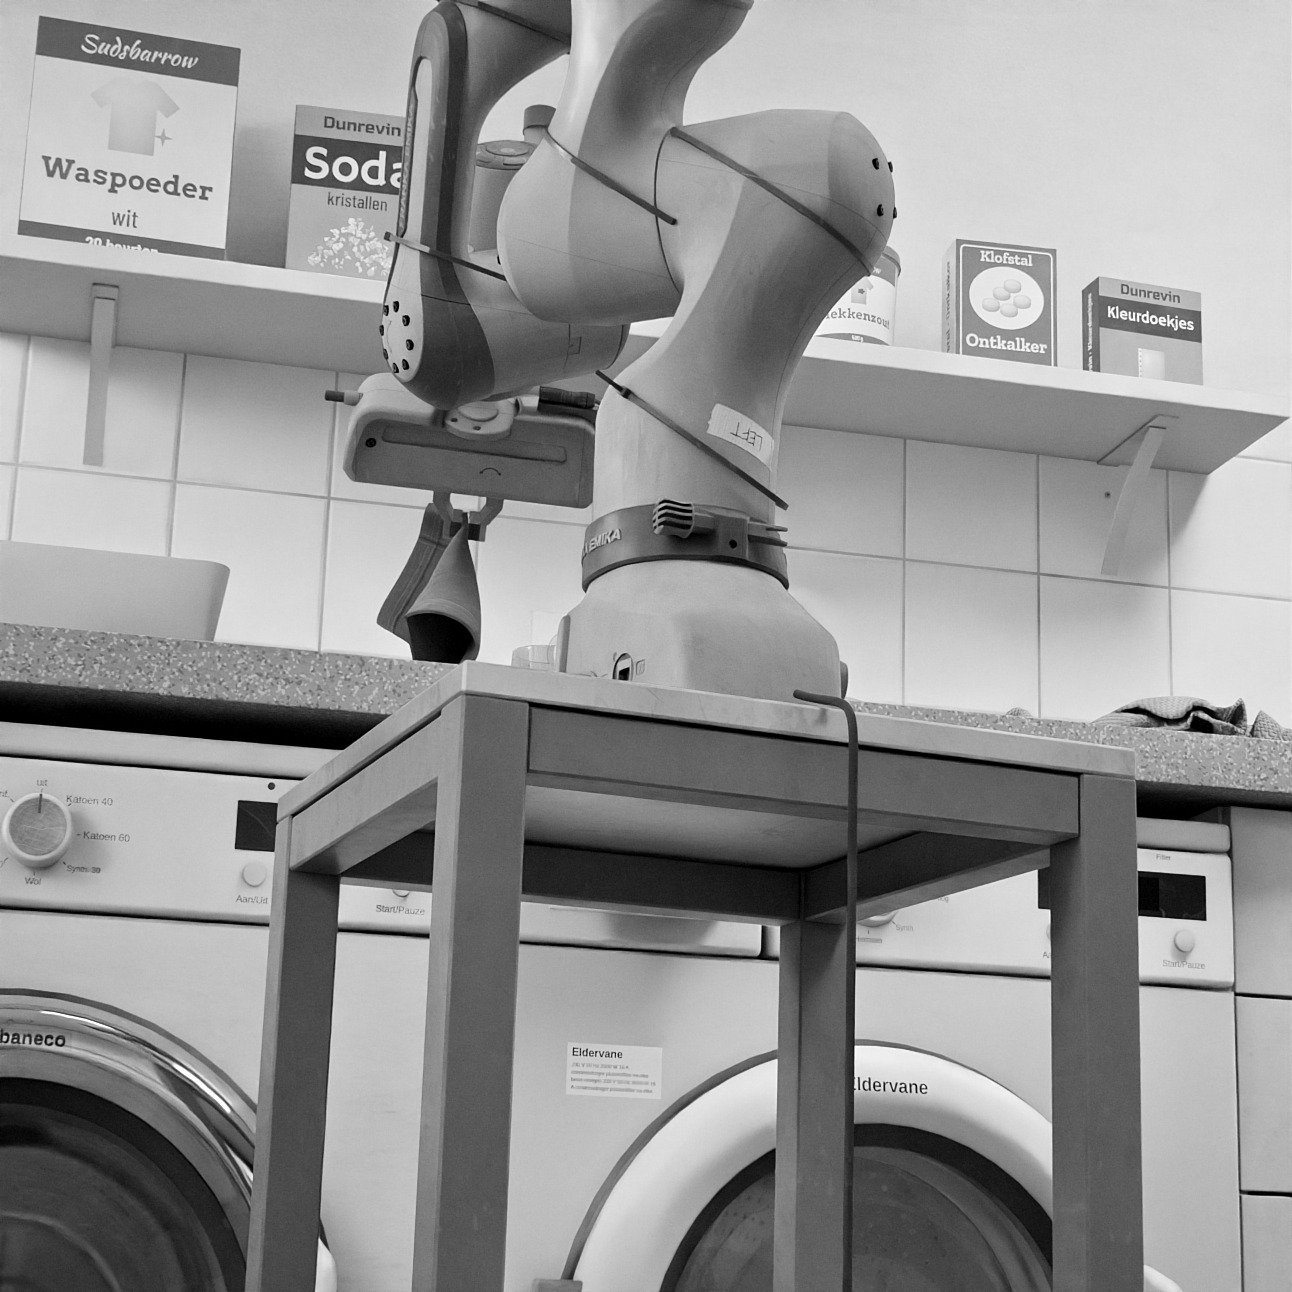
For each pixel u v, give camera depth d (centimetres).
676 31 145.0
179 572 191.9
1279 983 189.9
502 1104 114.5
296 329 232.9
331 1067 170.1
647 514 140.4
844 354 236.4
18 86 242.5
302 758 174.2
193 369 239.8
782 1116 160.4
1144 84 274.0
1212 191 273.1
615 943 176.6
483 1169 113.5
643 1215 168.4
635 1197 169.1
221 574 193.2
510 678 119.1
